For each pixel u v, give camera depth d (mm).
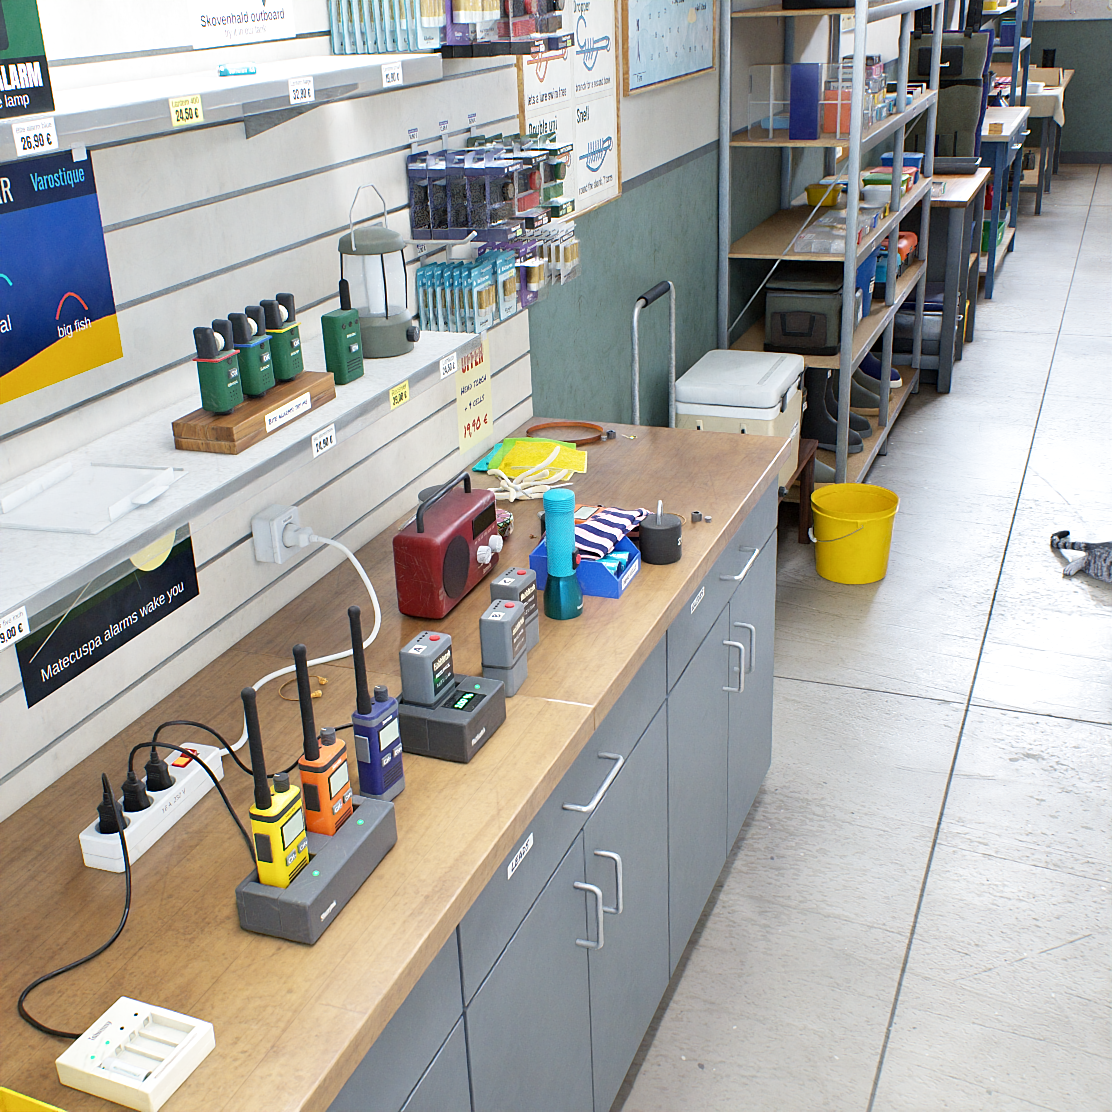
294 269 2153
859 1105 2393
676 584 2251
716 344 4645
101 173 1724
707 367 4105
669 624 2197
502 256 2589
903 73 4925
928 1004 2616
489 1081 1737
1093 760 3374
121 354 1795
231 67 1750
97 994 1391
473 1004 1659
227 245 1984
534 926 1829
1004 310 7594
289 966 1419
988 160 7608
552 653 2042
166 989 1394
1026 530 4720
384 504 2516
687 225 4182
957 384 6338
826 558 4380
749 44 4612
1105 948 2741
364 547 2450
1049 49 11300
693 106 4104
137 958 1440
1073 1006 2595
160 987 1397
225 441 1684
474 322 2509
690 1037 2561
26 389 1643
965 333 6997
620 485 2689
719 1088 2442
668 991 2678
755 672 2947
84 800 1725
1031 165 10807
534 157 2493
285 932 1450
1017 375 6432
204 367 1684
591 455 2861
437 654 1779
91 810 1703
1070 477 5172
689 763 2505
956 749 3445
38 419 1669
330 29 2172
